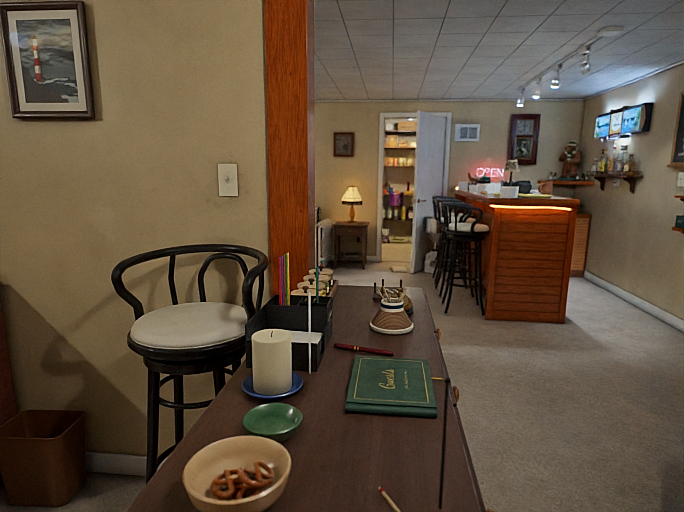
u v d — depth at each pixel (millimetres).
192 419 1810
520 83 4807
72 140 1633
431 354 991
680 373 2899
